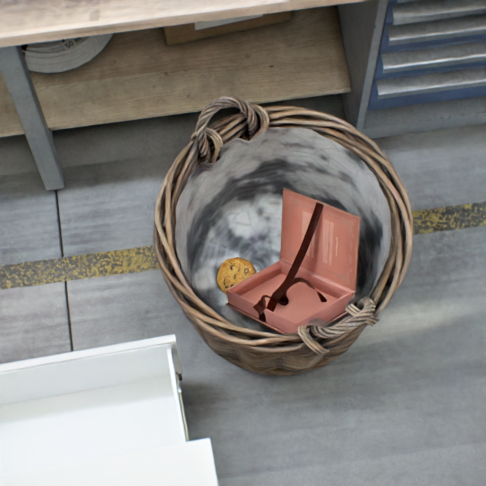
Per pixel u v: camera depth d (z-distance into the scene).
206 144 3.045
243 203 3.405
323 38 3.376
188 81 3.344
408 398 3.304
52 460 3.166
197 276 3.355
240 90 3.335
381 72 3.077
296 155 3.223
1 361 3.341
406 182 3.473
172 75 3.349
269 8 2.644
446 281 3.393
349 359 3.335
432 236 3.428
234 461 3.262
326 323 2.981
